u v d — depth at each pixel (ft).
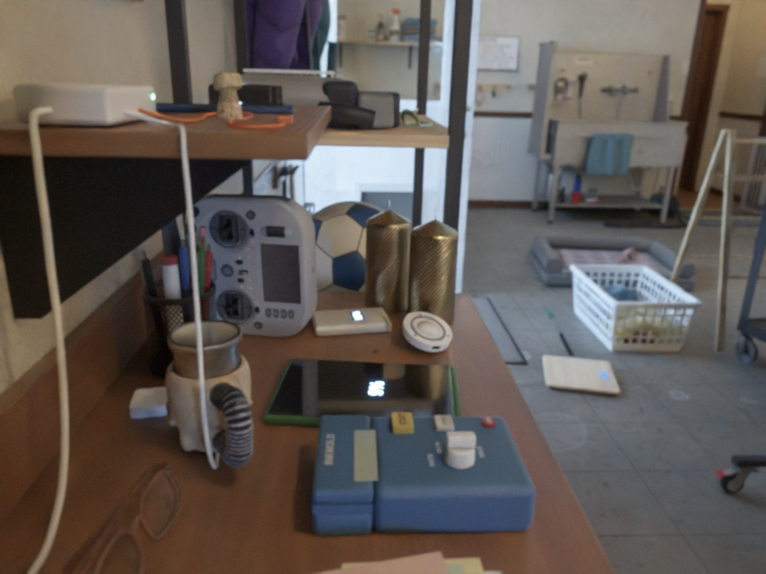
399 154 10.980
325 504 1.488
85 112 1.473
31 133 1.385
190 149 1.466
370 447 1.651
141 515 1.427
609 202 18.883
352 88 3.157
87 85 1.501
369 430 1.730
